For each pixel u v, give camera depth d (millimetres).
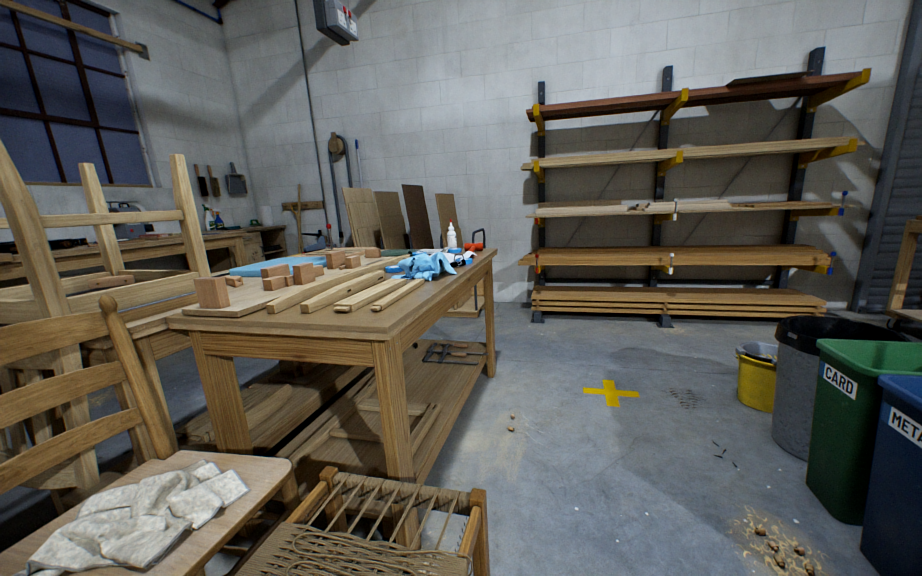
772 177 3097
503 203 3692
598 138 3343
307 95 3914
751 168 3117
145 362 1023
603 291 3323
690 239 3362
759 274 3296
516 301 3909
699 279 3412
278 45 3857
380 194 3519
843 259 3117
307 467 1275
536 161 2925
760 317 3118
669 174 3276
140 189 3234
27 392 767
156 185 3417
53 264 859
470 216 3806
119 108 3155
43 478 941
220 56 3949
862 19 2726
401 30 3526
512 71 3380
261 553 709
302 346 983
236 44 3968
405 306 1035
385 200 3603
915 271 2961
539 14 3218
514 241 3758
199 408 2074
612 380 2175
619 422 1773
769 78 2485
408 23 3496
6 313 899
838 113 2891
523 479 1441
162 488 772
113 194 3043
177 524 708
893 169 2827
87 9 2938
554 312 3506
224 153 4012
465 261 1630
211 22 3845
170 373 2548
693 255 2927
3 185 782
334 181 4020
